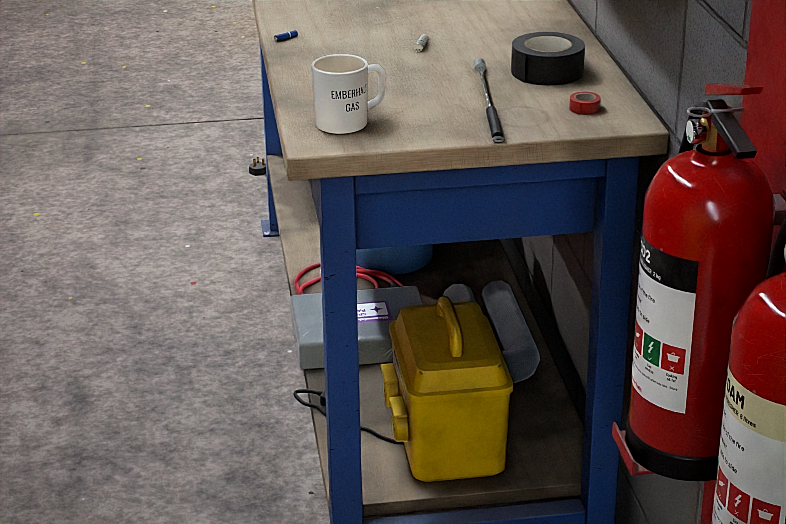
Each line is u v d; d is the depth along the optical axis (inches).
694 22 83.68
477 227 94.78
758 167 68.84
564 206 94.97
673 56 87.73
